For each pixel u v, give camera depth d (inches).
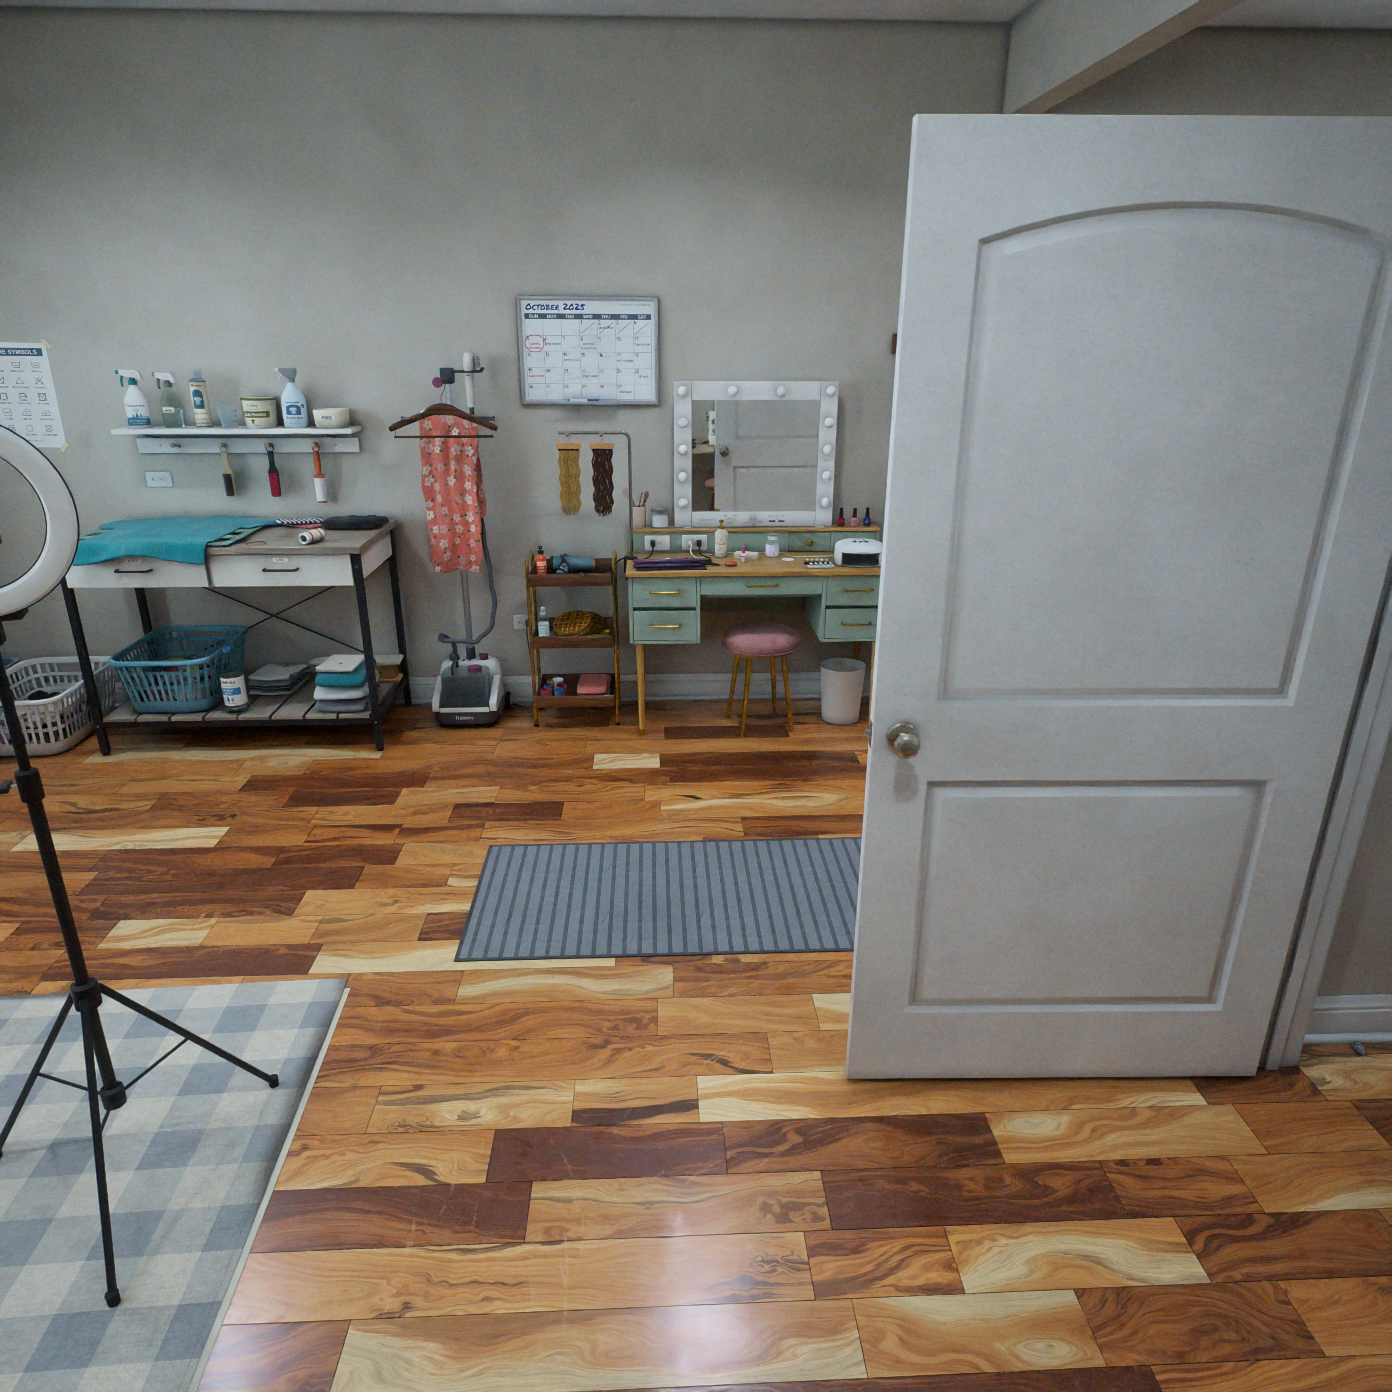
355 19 148.23
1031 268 67.69
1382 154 65.37
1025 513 73.78
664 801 148.48
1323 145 65.14
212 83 150.30
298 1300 72.11
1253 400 71.03
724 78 153.28
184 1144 85.70
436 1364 67.68
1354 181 65.93
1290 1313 71.34
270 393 166.74
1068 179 65.68
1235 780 82.18
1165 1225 78.33
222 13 147.17
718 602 181.99
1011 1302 72.09
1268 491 73.41
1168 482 73.08
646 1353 68.44
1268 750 81.03
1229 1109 90.01
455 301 162.95
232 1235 77.13
